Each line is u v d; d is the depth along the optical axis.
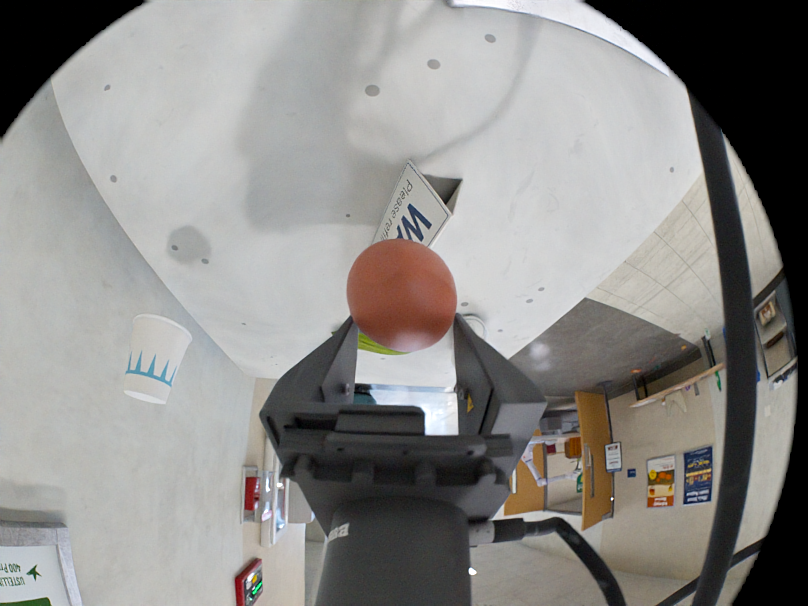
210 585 0.532
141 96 0.081
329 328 0.542
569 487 9.238
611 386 3.190
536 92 0.101
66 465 0.189
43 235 0.116
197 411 0.598
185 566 0.443
